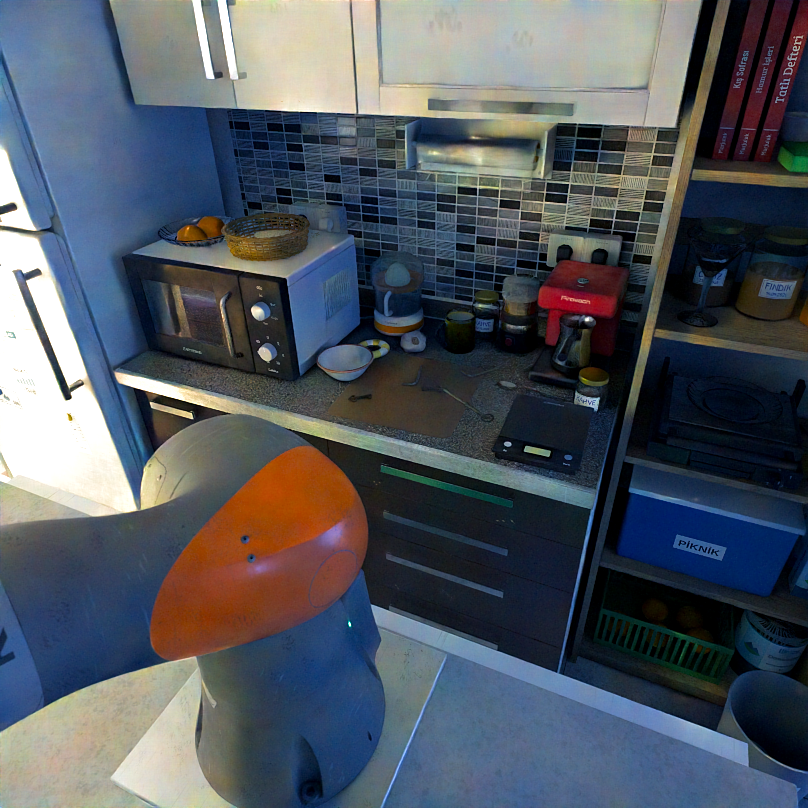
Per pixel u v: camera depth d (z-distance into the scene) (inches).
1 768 28.74
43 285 54.44
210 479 19.04
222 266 53.84
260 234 58.37
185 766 28.16
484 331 62.69
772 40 37.16
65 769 28.64
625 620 64.89
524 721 30.09
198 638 17.61
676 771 27.98
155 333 60.56
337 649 25.44
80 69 51.41
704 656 66.95
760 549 53.61
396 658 32.63
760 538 53.03
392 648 33.14
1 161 48.20
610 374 56.94
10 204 49.93
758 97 38.90
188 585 16.92
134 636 16.60
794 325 45.83
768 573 54.57
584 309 50.08
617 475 53.99
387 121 59.44
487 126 55.56
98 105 53.65
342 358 58.54
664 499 54.85
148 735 29.42
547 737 29.41
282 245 53.93
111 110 54.94
